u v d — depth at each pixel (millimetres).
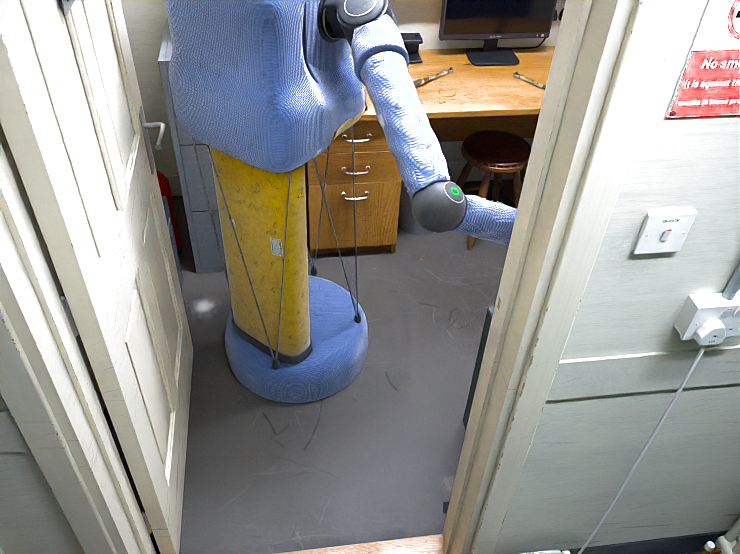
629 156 994
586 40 934
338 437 2338
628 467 1661
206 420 2373
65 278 1218
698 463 1696
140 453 1604
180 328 2356
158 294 1996
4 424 1219
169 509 1896
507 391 1376
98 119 1422
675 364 1381
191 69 1702
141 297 1760
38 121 1042
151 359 1827
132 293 1614
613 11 857
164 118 3105
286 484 2195
